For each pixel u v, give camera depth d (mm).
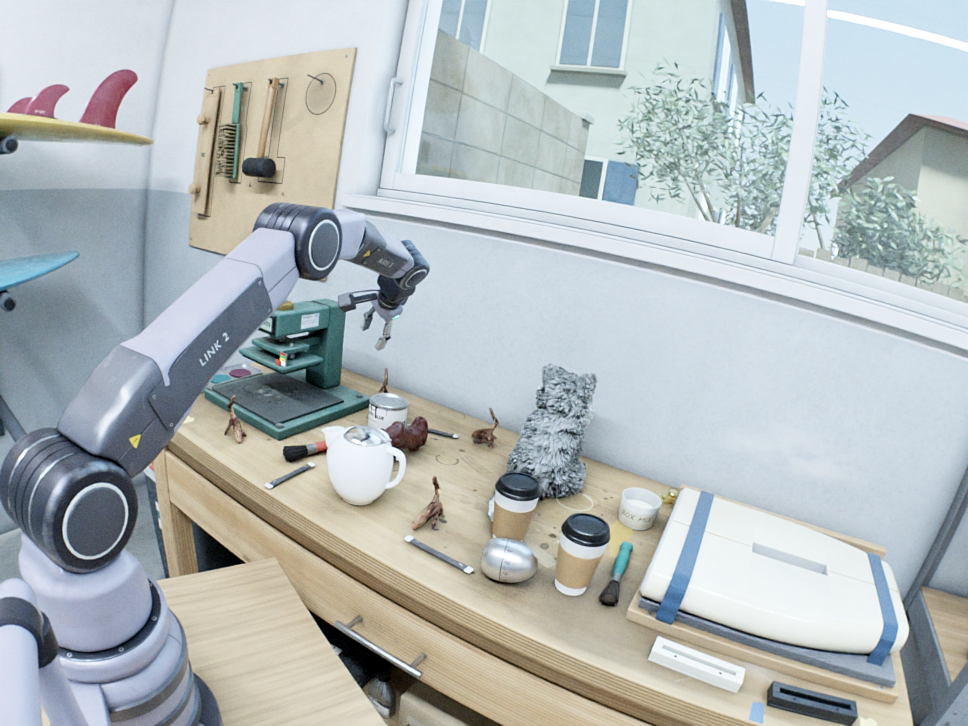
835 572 628
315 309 1104
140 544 1758
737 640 578
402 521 798
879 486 824
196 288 468
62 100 1413
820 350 855
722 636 588
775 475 928
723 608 580
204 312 441
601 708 616
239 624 664
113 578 348
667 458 1034
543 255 1097
